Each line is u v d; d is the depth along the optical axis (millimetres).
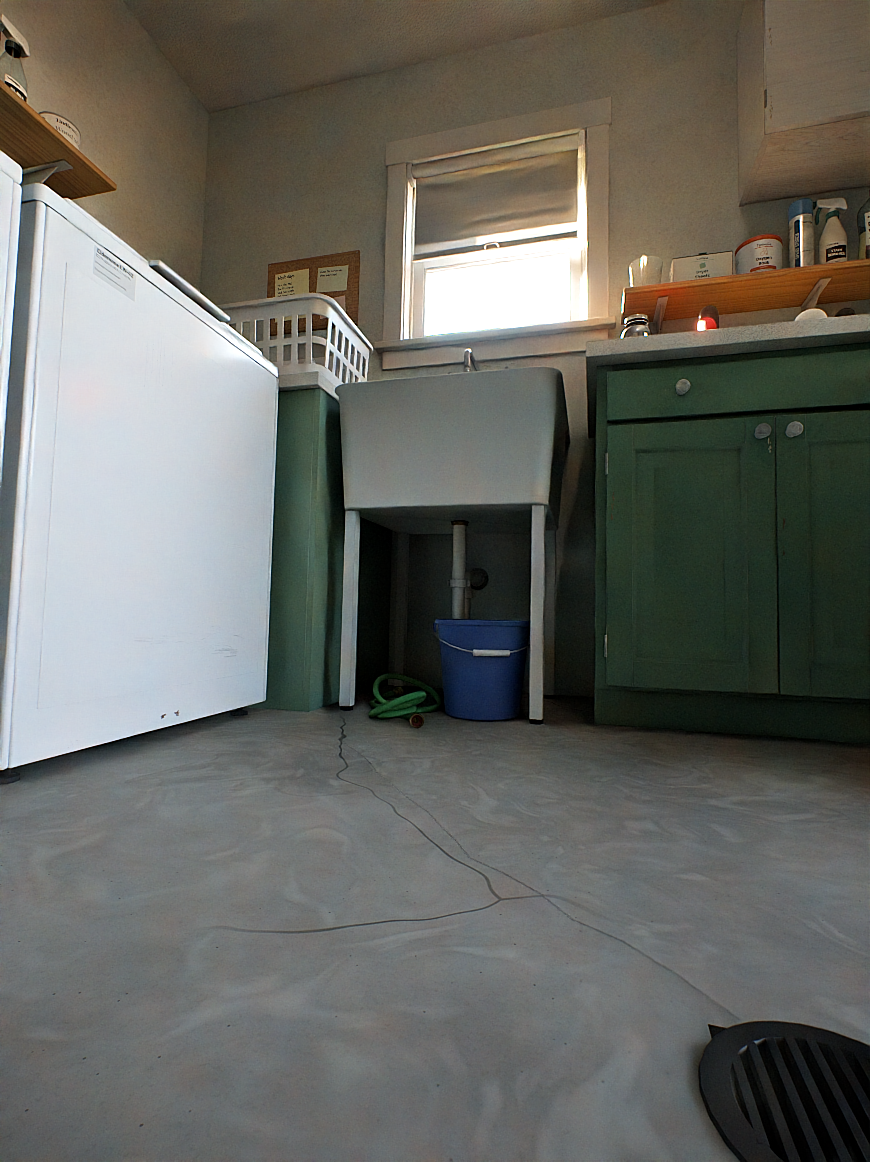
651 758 1085
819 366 1232
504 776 944
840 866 627
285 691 1514
